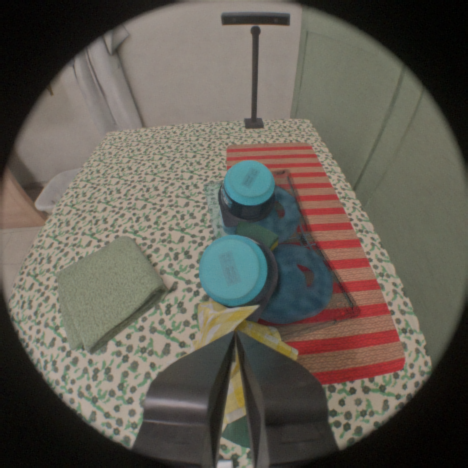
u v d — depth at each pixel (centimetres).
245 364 9.1
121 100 98.1
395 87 36.1
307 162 51.6
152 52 90.7
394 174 43.2
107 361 26.0
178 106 113.6
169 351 27.0
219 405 8.6
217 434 7.4
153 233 39.6
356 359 25.0
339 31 51.9
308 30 73.0
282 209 41.8
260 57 96.2
